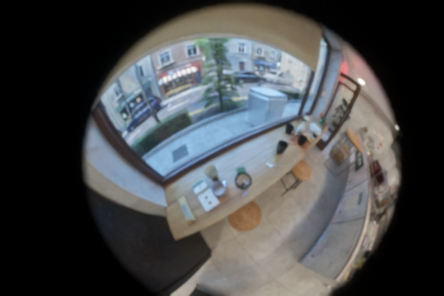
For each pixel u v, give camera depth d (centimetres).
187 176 64.9
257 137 88.3
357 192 67.1
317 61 32.6
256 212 73.3
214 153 72.6
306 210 117.3
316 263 37.6
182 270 24.0
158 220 45.6
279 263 71.5
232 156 75.4
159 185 54.1
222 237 100.8
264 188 60.5
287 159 73.9
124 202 18.6
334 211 103.7
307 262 51.0
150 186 41.9
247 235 103.3
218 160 73.2
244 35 13.0
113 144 12.6
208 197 54.2
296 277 44.6
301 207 121.4
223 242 96.4
